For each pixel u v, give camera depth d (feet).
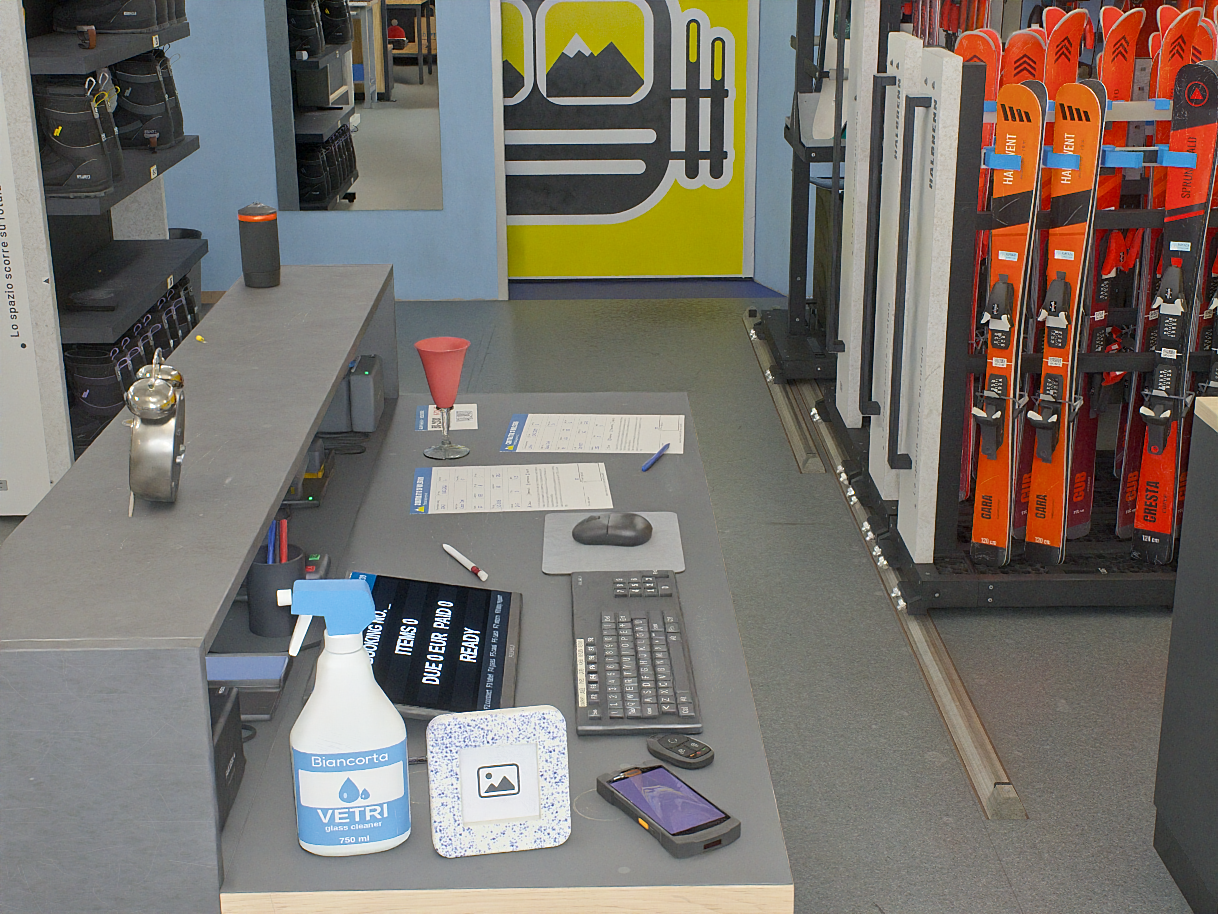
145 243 19.611
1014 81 14.539
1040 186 13.736
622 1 24.746
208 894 5.070
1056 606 14.161
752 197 25.666
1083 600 13.833
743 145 25.425
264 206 9.138
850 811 11.031
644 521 7.679
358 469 8.749
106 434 6.724
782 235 24.956
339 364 7.703
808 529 15.901
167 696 4.865
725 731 5.992
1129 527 14.744
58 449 16.031
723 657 6.570
